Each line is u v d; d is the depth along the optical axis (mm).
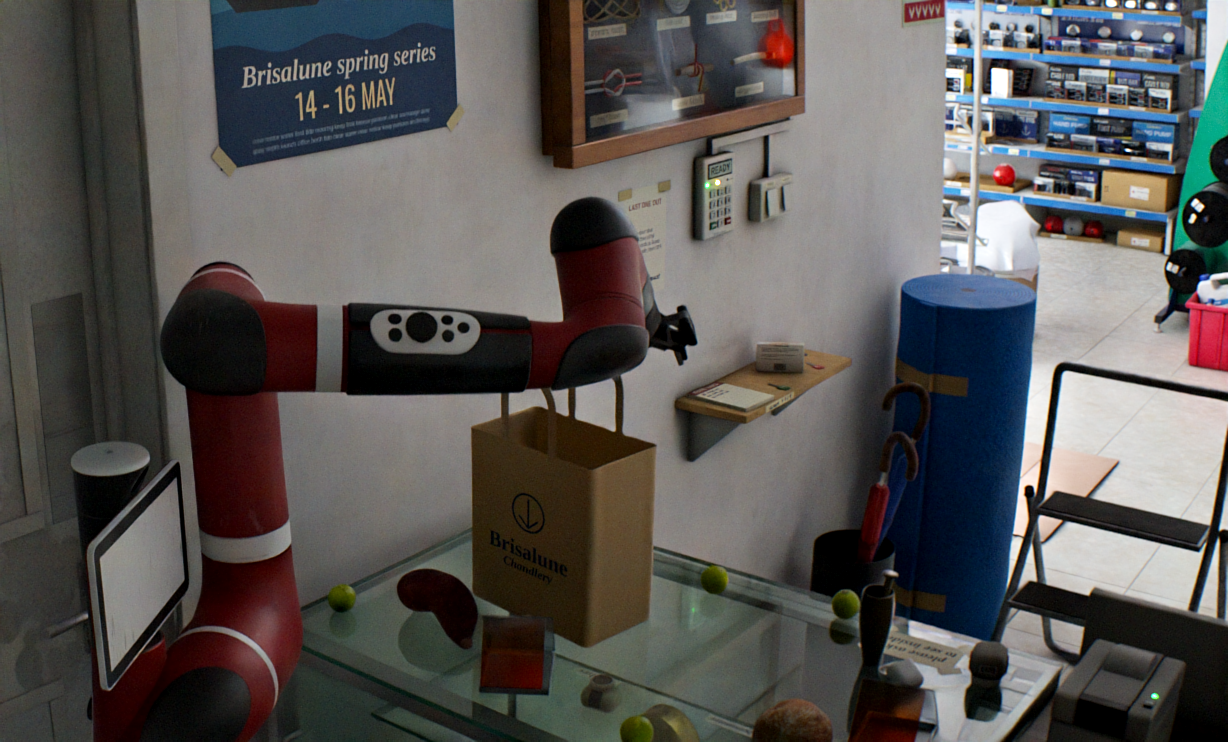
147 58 1908
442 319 1451
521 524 2085
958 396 3313
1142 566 3970
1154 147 7597
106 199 2011
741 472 3159
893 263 3568
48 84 1957
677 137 2667
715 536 3124
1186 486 4489
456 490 2482
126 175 1965
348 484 2300
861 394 3542
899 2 3412
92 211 2021
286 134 2103
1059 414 5299
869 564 3201
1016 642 3652
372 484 2337
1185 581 3833
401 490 2386
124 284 2019
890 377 3656
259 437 1657
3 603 2028
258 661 1583
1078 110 7859
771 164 3030
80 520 1526
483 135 2395
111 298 2041
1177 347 5952
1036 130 8352
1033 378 5739
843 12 3206
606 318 1454
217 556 1683
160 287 1977
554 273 2577
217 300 1476
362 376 1450
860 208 3389
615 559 2007
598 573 1991
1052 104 7985
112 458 1507
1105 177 7777
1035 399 5490
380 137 2229
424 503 2430
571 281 1499
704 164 2821
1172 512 4305
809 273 3246
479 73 2368
